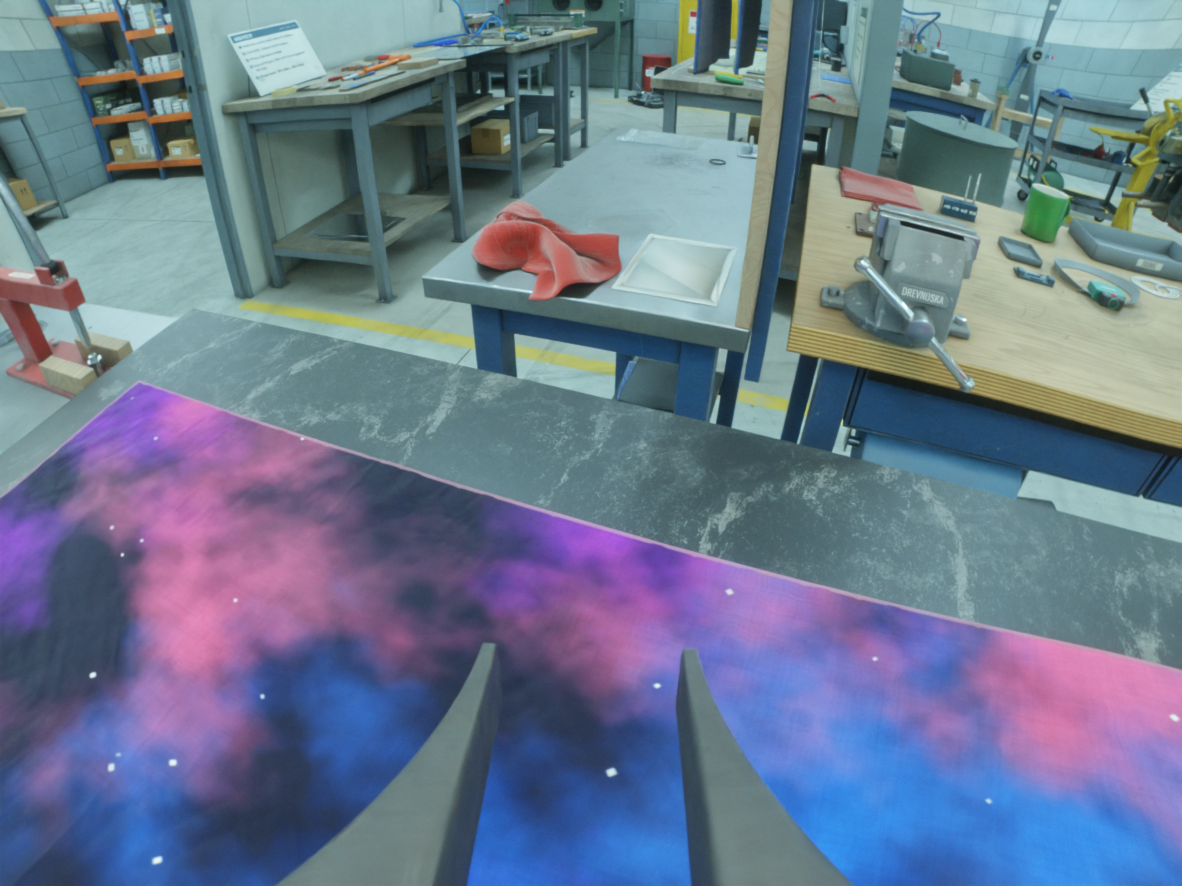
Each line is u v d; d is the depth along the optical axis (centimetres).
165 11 373.2
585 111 437.7
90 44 436.0
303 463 56.4
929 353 68.5
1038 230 101.4
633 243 89.7
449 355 234.1
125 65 417.2
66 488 53.0
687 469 56.0
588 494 53.7
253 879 28.8
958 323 71.6
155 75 402.9
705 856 9.8
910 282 60.5
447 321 253.4
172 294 285.5
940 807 31.9
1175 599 42.1
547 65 673.3
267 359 70.3
